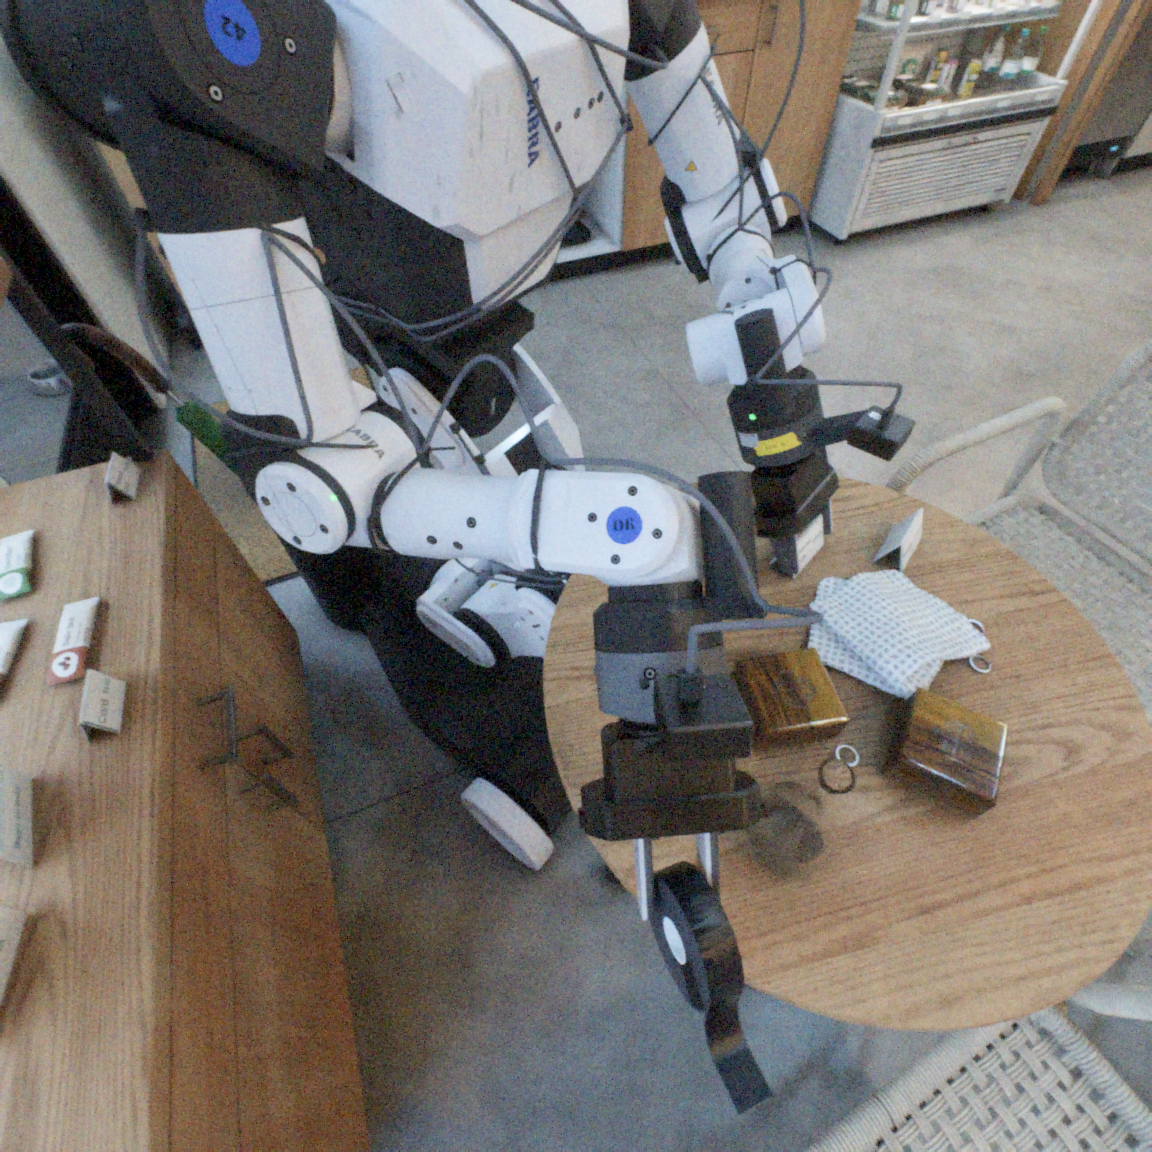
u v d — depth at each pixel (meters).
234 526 1.770
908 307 2.481
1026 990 0.461
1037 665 0.631
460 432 0.721
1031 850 0.522
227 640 0.999
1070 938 0.481
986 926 0.487
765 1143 0.951
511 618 1.059
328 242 0.581
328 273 0.769
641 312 2.488
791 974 0.469
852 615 0.646
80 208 1.963
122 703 0.722
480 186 0.459
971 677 0.624
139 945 0.570
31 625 0.795
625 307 2.514
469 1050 1.027
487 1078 1.004
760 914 0.495
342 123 0.415
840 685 0.621
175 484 0.997
